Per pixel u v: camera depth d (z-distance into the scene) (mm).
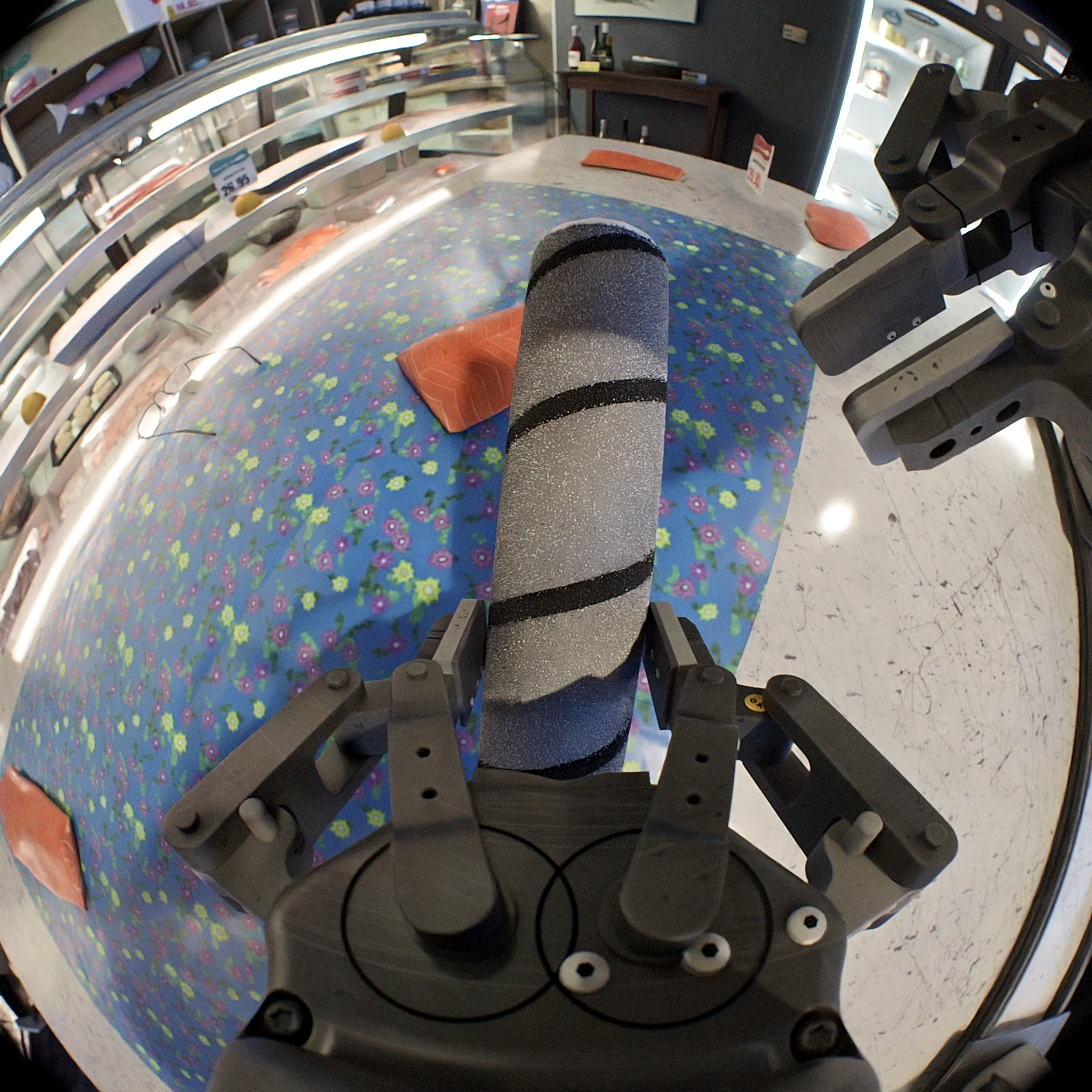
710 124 1341
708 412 282
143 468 293
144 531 260
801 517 245
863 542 236
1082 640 174
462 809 52
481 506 254
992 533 233
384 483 264
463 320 335
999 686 180
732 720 75
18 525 514
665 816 50
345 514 252
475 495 258
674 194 487
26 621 223
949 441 52
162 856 152
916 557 229
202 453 287
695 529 243
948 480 256
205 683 208
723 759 60
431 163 1149
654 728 194
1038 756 147
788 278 376
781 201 514
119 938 106
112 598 234
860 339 69
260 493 260
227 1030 91
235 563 244
